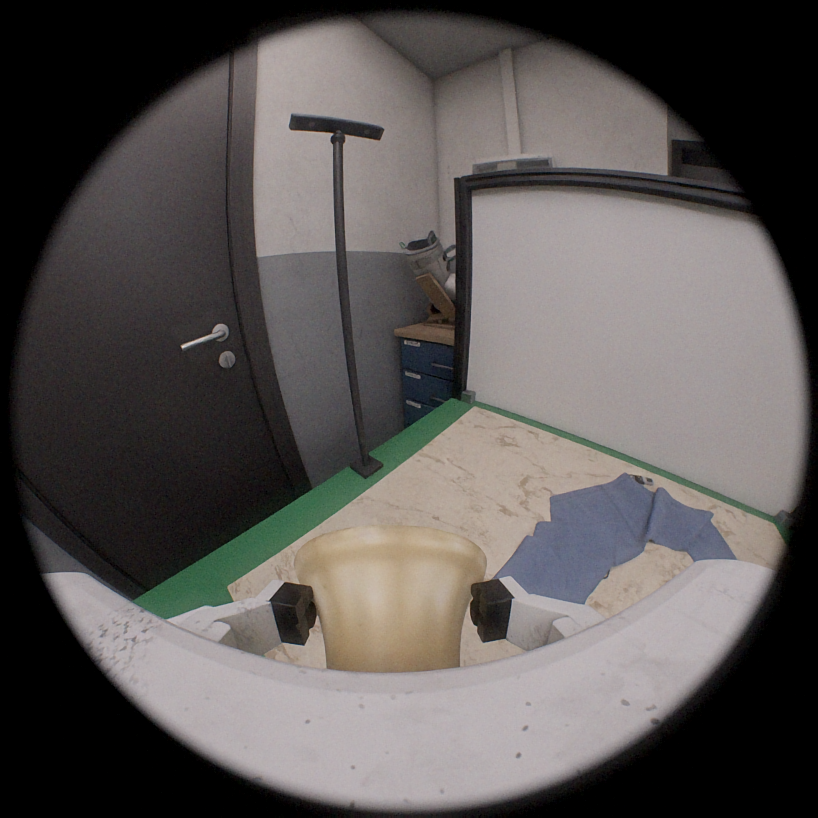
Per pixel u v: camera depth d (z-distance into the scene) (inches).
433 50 15.36
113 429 14.26
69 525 9.47
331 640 2.18
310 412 36.24
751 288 7.03
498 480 21.52
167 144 8.19
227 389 25.21
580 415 25.39
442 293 37.11
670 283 13.02
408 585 2.54
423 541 2.81
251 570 13.51
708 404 13.56
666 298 13.93
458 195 21.96
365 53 13.60
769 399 8.02
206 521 25.71
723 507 11.99
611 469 20.85
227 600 11.01
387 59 16.01
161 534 19.96
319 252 28.33
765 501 8.87
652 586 9.54
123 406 14.97
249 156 14.81
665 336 15.41
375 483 21.91
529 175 16.27
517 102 19.94
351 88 16.79
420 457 24.87
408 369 45.46
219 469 26.50
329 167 22.94
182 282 16.85
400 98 22.55
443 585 2.67
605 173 11.35
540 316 24.36
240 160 14.40
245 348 25.60
